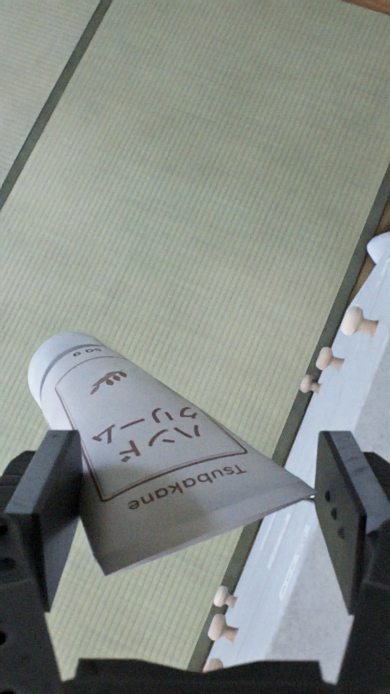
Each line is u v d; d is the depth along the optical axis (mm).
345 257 1398
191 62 1545
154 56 1558
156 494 136
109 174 1492
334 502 124
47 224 1475
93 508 135
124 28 1584
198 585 1264
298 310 1379
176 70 1544
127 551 123
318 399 1095
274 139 1479
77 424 162
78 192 1488
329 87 1499
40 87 1563
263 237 1424
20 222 1482
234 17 1566
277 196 1445
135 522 130
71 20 1603
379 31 1524
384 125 1465
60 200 1486
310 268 1399
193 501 135
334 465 124
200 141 1493
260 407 1337
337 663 510
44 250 1460
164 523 130
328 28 1537
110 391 169
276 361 1357
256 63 1530
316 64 1517
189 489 138
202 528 128
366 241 1403
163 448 147
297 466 970
